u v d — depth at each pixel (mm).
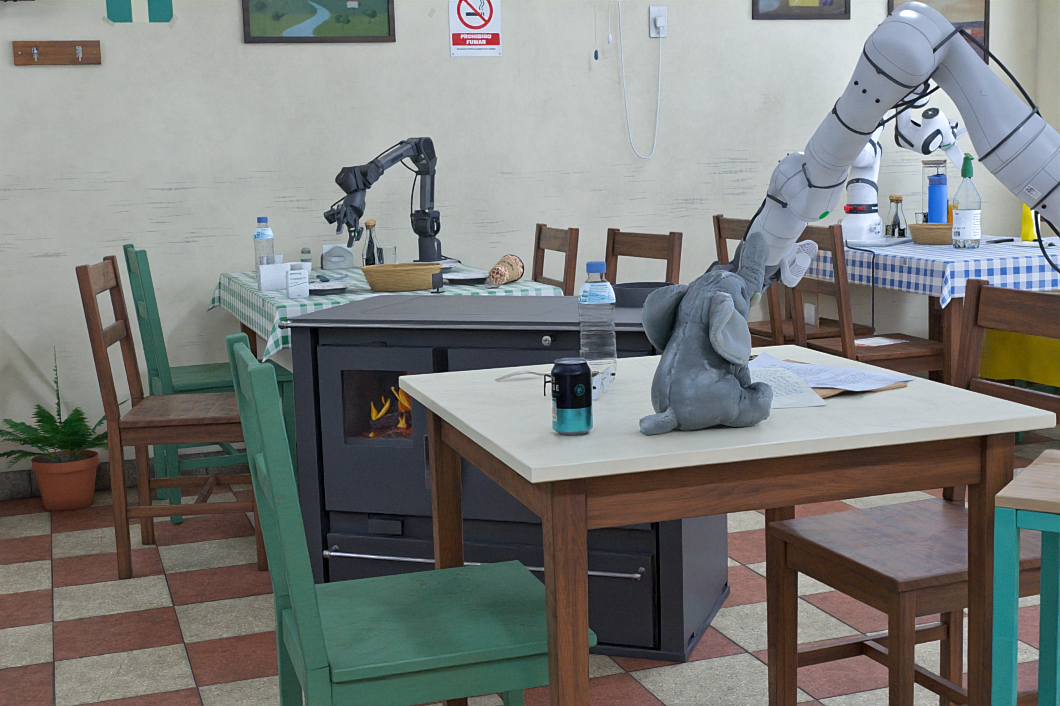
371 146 5102
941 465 2028
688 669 3084
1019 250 4785
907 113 5489
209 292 4977
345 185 4618
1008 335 5203
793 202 2051
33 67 4691
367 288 4171
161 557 4079
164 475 4755
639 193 5474
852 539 2464
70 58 4711
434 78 5147
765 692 2942
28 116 4705
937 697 2888
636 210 5479
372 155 5107
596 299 2344
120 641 3379
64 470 4613
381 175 4741
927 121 5453
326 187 5067
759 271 2040
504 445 1914
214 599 3677
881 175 5822
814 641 3234
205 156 4913
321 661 1925
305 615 1909
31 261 4767
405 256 5196
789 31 5599
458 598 2209
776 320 5057
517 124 5274
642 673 3069
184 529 4380
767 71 5589
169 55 4830
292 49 4965
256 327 4131
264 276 4187
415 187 5175
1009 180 1791
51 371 4834
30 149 4721
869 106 1841
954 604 2299
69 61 4711
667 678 3036
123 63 4784
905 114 5484
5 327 4766
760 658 3135
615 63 5372
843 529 2529
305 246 5069
